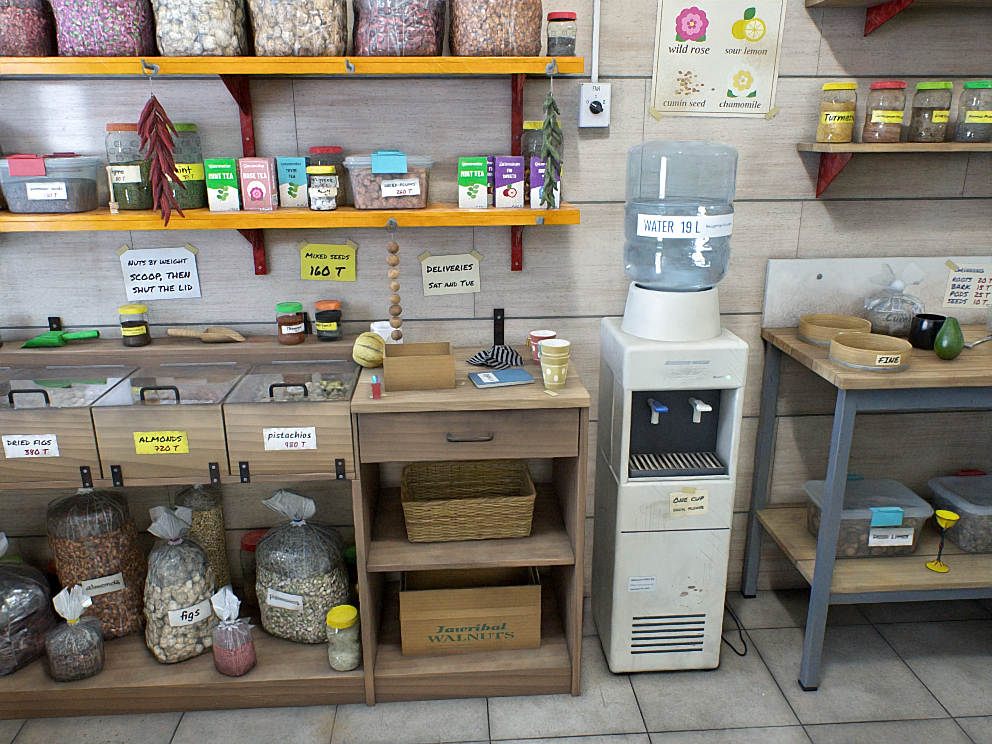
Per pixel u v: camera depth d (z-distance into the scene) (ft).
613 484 6.728
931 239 7.368
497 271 7.211
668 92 6.817
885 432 7.950
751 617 7.968
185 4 5.750
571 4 6.567
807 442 7.930
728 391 6.518
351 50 6.573
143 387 5.884
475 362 6.836
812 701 6.798
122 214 6.135
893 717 6.609
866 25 6.728
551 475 7.870
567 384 6.277
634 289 6.462
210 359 6.856
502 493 7.427
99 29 5.756
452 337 7.375
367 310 7.249
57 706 6.623
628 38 6.674
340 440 6.010
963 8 6.764
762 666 7.243
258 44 5.947
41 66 5.718
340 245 7.045
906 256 7.403
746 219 7.205
